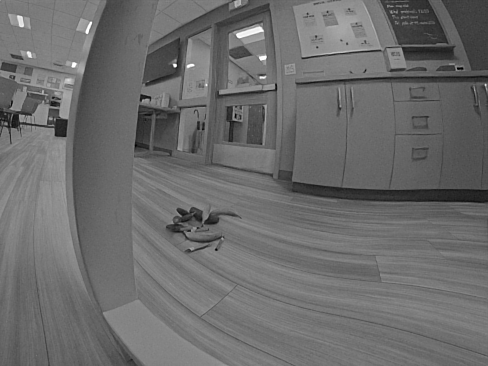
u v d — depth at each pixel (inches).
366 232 14.22
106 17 3.92
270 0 67.18
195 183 50.07
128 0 4.39
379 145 25.08
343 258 11.12
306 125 40.37
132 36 4.62
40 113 188.35
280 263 14.14
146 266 13.81
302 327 4.13
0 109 50.00
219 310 8.14
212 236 20.27
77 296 6.67
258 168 69.01
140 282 11.11
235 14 82.12
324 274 9.83
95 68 3.84
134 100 4.77
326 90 37.13
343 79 33.24
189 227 23.07
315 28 51.88
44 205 19.92
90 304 6.39
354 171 29.06
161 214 27.72
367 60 37.69
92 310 5.81
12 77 163.68
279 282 10.86
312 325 3.93
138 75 4.86
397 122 21.69
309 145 39.04
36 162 40.56
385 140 23.95
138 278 11.64
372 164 25.74
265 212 29.97
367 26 35.70
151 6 5.08
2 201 14.24
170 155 105.01
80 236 3.22
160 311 7.72
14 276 4.62
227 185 49.70
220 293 10.43
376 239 11.23
